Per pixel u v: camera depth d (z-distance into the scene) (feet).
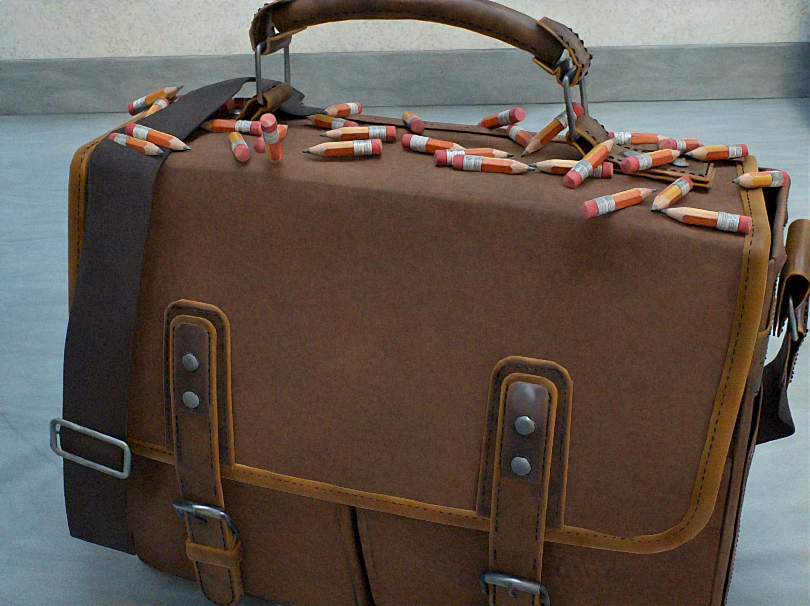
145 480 2.212
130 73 4.948
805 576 2.399
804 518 2.561
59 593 2.403
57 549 2.525
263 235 1.866
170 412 2.039
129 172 1.896
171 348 1.973
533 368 1.766
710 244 1.630
